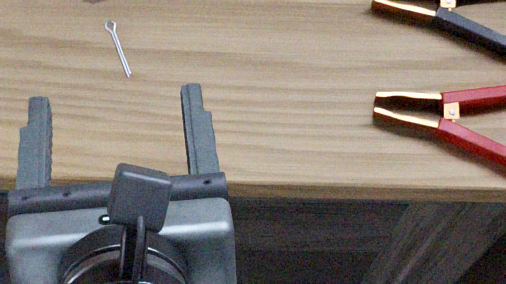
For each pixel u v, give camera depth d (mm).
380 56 842
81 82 827
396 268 1294
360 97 833
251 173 816
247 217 1444
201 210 648
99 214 647
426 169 822
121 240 583
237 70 834
